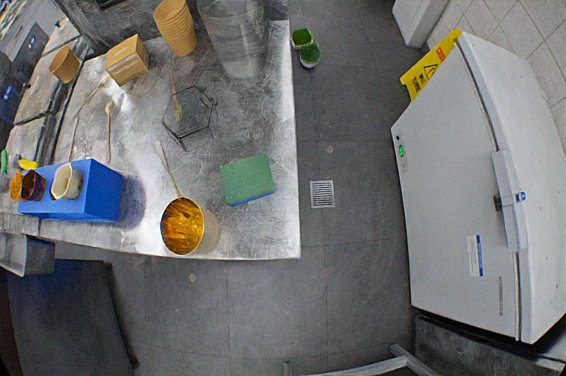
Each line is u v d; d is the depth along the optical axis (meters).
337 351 1.069
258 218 0.397
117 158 0.425
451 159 0.807
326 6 1.818
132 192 0.404
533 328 0.325
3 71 0.781
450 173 0.817
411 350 1.050
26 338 0.384
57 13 1.230
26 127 0.422
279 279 1.187
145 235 0.381
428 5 1.286
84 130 0.447
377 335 1.090
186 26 0.440
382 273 1.194
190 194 0.406
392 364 0.855
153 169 0.419
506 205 0.469
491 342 0.487
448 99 0.793
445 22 1.310
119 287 1.125
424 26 1.479
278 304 1.148
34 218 0.374
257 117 0.452
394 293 1.158
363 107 1.498
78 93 0.484
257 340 1.087
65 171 0.285
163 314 1.101
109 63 0.415
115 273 1.149
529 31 0.612
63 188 0.284
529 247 0.396
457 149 0.763
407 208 1.206
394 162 1.387
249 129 0.445
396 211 1.297
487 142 0.589
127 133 0.443
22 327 0.386
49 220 0.376
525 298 0.378
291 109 0.458
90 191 0.307
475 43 0.609
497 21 0.817
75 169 0.288
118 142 0.436
